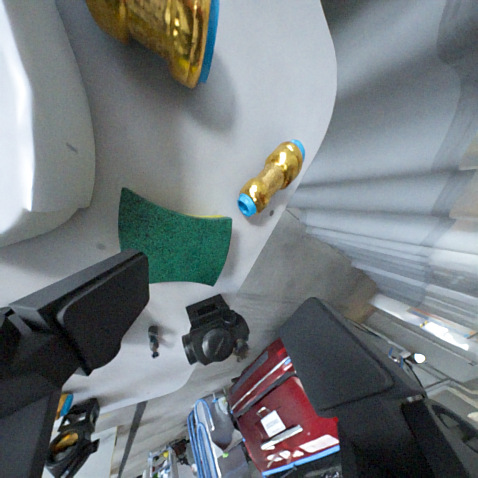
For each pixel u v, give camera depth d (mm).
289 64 87
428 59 175
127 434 2496
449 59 174
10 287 97
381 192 457
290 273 1494
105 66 64
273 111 97
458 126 242
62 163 52
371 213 630
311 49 87
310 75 94
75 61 58
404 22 162
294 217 1061
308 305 62
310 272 1649
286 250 1249
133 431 2533
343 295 2656
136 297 56
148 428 2779
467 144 247
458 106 228
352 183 496
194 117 84
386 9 167
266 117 98
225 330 131
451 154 266
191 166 97
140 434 2807
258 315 1774
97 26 58
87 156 68
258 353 2709
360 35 189
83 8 55
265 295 1557
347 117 305
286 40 81
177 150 90
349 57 205
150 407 2172
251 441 1689
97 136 75
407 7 157
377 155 341
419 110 253
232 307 1443
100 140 76
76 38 58
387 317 5190
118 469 3967
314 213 887
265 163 108
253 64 81
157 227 88
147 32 54
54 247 94
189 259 110
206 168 101
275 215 149
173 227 92
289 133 109
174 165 93
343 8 195
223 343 127
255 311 1683
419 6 151
